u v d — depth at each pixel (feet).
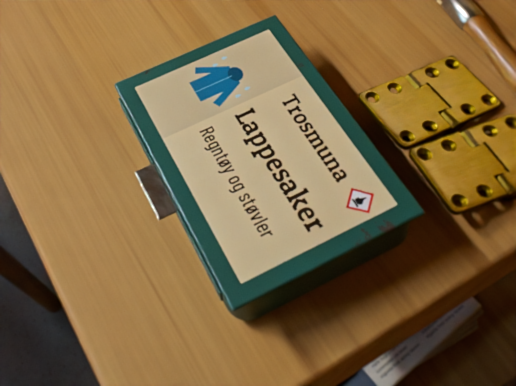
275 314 1.130
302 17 1.480
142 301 1.161
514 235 1.169
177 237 1.221
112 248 1.220
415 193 1.228
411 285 1.137
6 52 1.498
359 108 1.339
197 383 1.080
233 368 1.088
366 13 1.471
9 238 4.382
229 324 1.127
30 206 1.281
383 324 1.106
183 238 1.219
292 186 1.149
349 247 1.083
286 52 1.310
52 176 1.313
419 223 1.196
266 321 1.125
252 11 1.502
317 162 1.170
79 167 1.319
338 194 1.134
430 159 1.217
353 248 1.082
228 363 1.093
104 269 1.199
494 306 2.825
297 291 1.108
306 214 1.119
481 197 1.174
